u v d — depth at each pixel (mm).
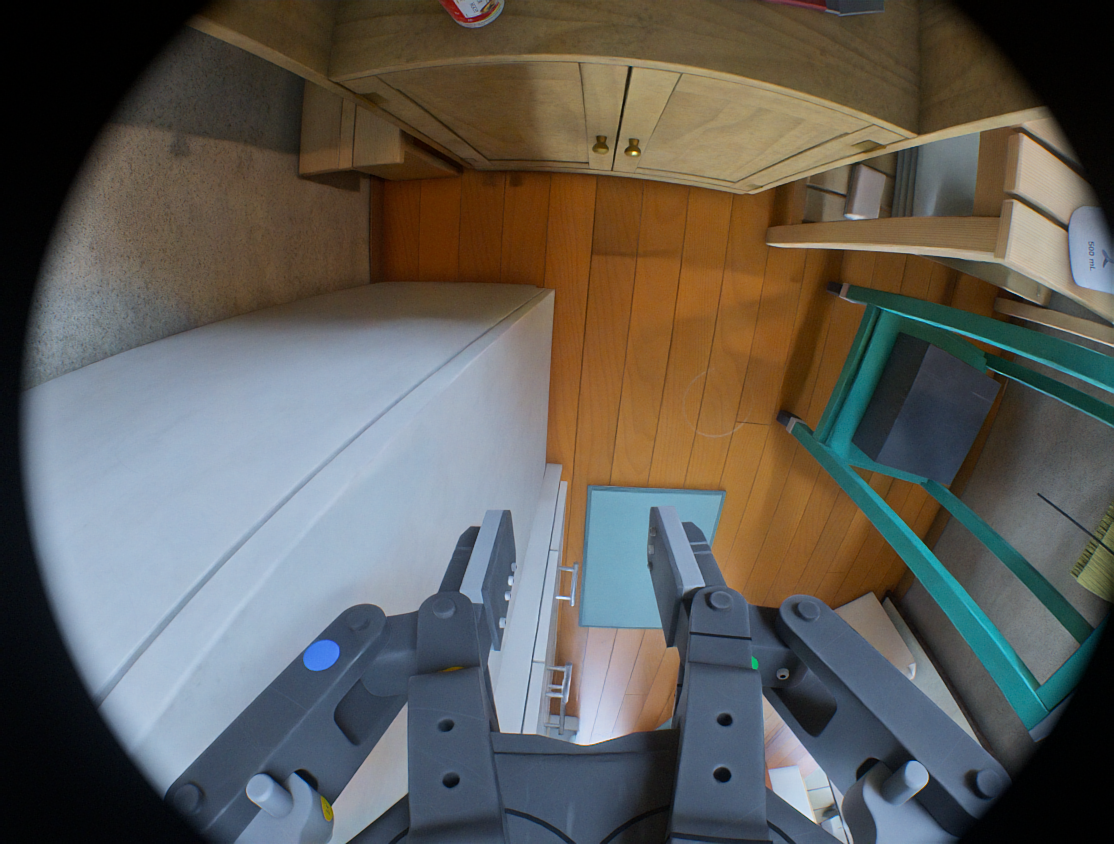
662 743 51
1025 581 481
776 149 439
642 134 471
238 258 447
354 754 58
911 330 681
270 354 280
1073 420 614
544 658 544
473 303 567
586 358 972
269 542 99
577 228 851
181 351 284
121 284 266
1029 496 743
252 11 152
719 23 239
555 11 243
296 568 102
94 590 61
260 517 108
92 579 63
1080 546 548
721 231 834
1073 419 614
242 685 72
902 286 841
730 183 691
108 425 142
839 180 617
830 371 949
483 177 808
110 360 253
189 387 203
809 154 415
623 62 267
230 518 104
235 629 73
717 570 94
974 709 735
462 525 294
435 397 220
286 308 513
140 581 70
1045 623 598
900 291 847
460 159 659
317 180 582
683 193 806
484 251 878
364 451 156
